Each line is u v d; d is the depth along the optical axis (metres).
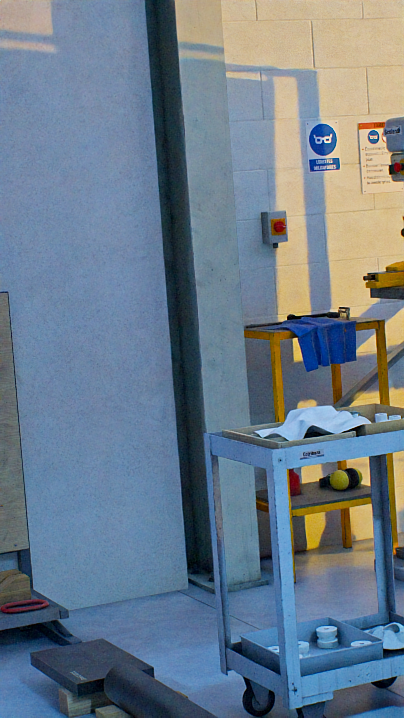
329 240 6.592
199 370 6.165
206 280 5.915
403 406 6.797
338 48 6.554
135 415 5.987
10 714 4.740
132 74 5.898
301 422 4.308
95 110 5.844
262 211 6.448
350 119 6.600
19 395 5.783
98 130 5.854
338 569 6.251
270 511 4.158
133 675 4.490
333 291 6.614
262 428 4.516
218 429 5.974
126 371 5.960
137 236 5.946
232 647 4.564
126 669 4.549
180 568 6.107
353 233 6.639
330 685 4.237
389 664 4.314
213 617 5.670
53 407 5.843
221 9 5.875
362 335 6.688
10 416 5.679
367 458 6.735
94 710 4.693
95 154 5.854
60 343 5.840
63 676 4.713
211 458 4.463
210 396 5.951
